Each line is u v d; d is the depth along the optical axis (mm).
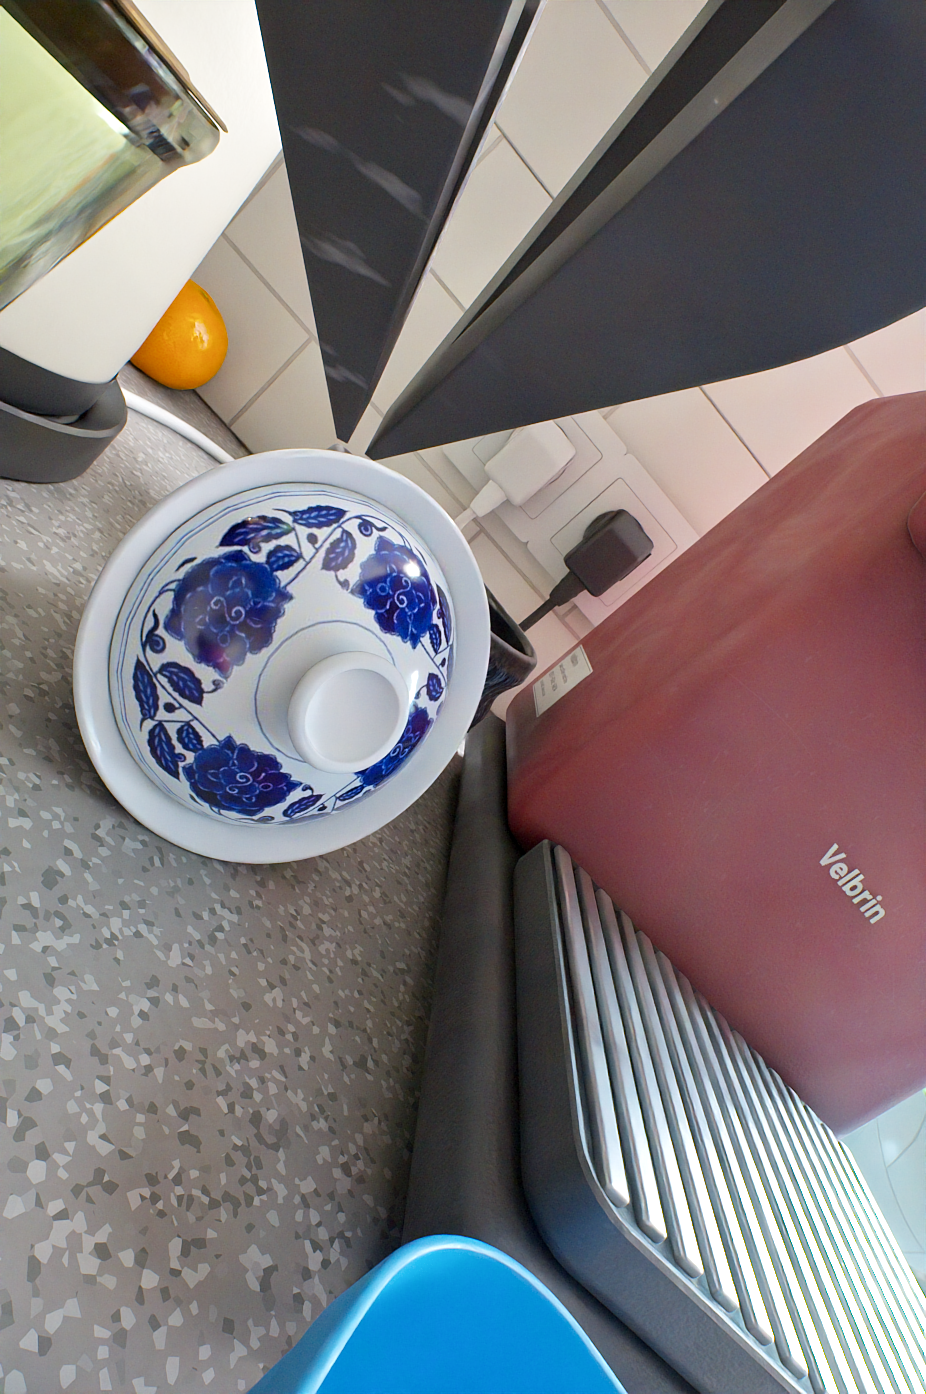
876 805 268
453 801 366
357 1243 152
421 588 190
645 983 236
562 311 71
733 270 60
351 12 55
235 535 167
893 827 270
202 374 434
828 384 477
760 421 484
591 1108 158
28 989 133
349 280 78
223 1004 167
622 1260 139
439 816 339
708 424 486
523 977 203
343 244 74
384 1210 163
